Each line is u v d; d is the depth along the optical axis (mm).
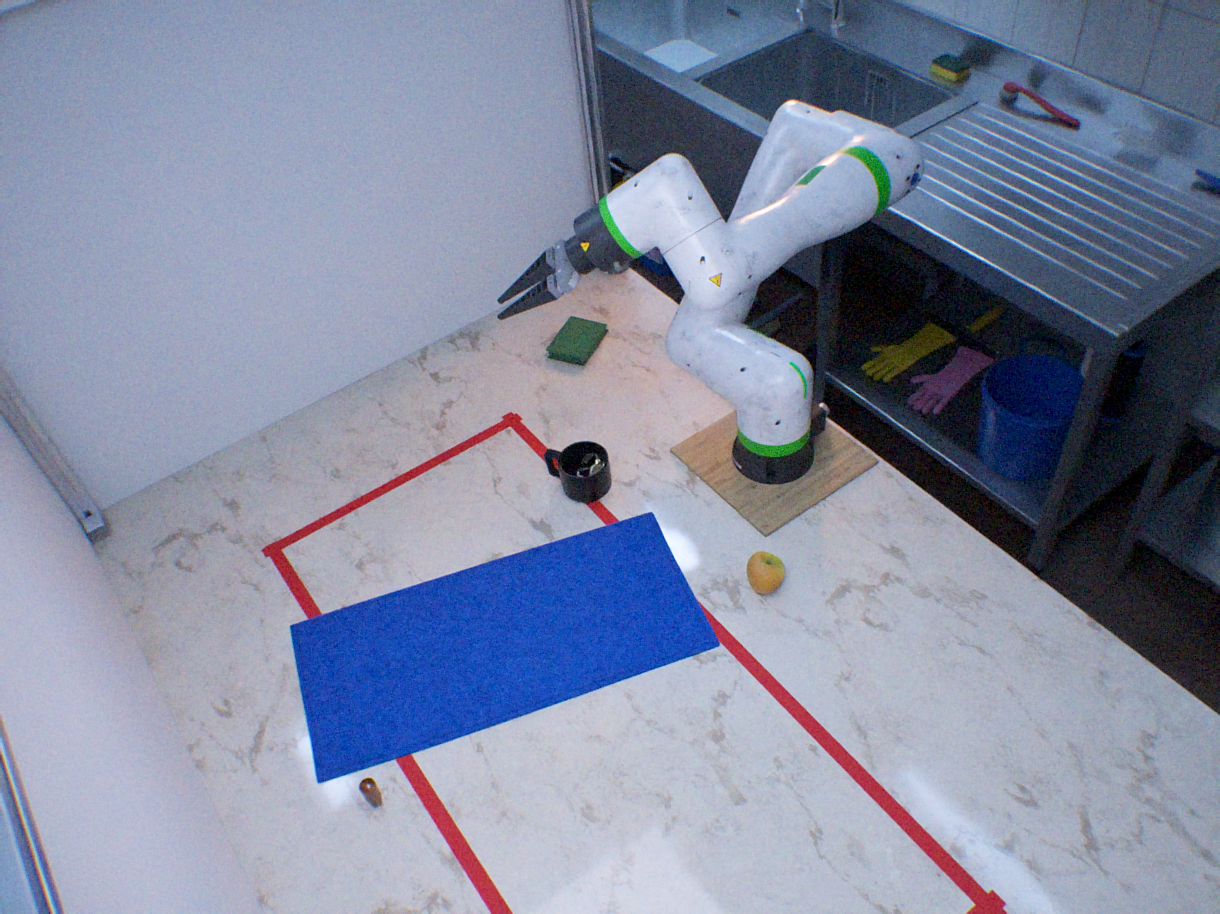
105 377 1928
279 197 1929
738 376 1834
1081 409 2356
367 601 1859
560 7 2049
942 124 2769
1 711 821
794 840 1495
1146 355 2963
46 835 755
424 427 2158
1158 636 2644
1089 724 1571
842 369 3141
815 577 1805
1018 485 2769
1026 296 2285
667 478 1996
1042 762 1537
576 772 1600
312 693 1738
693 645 1730
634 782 1579
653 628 1761
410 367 2294
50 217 1711
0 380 1774
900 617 1733
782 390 1794
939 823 1491
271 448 2160
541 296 1610
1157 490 2515
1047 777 1521
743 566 1836
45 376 1859
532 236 2338
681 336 1916
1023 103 2794
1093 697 1600
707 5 3575
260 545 1980
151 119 1717
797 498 1919
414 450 2115
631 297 2387
